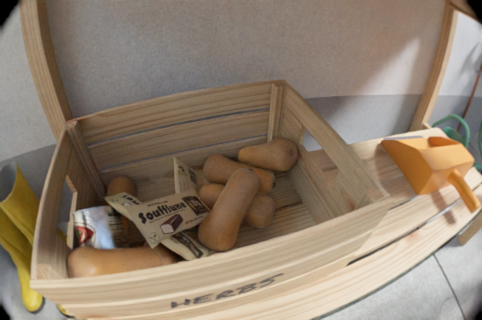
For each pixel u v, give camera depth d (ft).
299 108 1.339
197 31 1.430
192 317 1.033
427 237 1.341
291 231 1.392
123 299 0.689
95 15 1.118
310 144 2.432
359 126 2.459
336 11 1.529
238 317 1.068
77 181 1.189
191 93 1.333
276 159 1.392
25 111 1.314
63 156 1.049
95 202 1.421
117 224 1.041
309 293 1.156
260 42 1.600
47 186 0.828
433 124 2.827
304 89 1.974
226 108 1.473
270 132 1.644
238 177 1.215
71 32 1.122
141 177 1.613
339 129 2.403
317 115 1.195
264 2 1.392
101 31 1.210
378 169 1.814
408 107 2.484
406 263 1.226
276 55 1.701
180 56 1.519
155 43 1.401
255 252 0.689
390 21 1.652
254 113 1.567
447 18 1.560
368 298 1.733
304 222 1.435
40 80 1.097
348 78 2.003
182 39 1.440
